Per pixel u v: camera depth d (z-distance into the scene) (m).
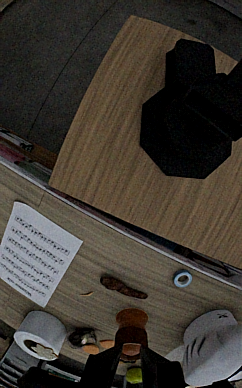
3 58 1.203
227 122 0.228
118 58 0.348
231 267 0.848
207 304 0.464
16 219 0.454
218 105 0.205
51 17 1.115
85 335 0.477
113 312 0.485
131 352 0.359
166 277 0.455
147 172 0.386
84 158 0.389
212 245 0.403
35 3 1.069
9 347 1.675
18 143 1.038
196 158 0.322
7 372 1.255
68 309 0.494
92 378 0.087
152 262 0.450
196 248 0.407
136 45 0.340
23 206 0.445
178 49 0.289
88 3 1.076
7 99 1.269
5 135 1.034
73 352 0.536
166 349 0.506
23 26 1.135
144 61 0.346
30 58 1.200
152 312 0.477
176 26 1.087
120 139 0.379
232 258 0.406
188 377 0.308
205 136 0.289
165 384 0.082
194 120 0.259
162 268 0.451
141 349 0.155
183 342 0.497
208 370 0.287
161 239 0.792
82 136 0.382
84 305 0.487
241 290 0.453
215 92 0.191
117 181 0.393
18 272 0.484
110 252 0.452
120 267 0.457
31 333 0.403
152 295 0.467
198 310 0.469
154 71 0.349
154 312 0.477
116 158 0.385
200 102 0.227
